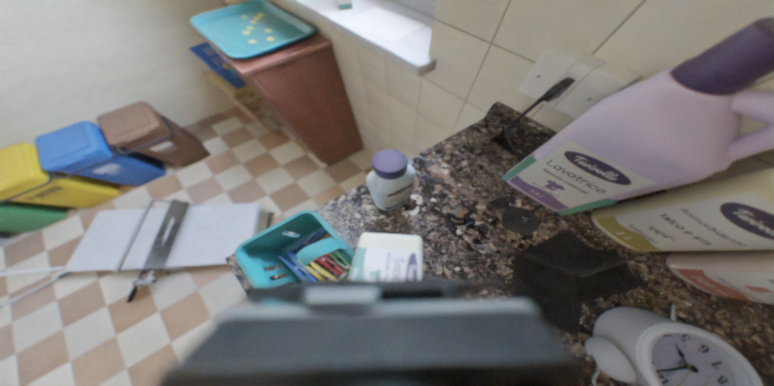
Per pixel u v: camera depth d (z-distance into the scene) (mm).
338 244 241
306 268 313
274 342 56
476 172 412
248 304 1081
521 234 354
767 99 156
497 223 364
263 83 750
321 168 1459
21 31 898
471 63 419
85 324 1059
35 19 893
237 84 1186
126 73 1176
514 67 365
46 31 931
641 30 237
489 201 383
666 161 201
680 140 186
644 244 309
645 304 303
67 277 1166
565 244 343
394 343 56
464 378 52
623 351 249
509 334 59
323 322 63
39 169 1082
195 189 1405
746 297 269
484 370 52
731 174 269
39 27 913
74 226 1305
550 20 287
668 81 175
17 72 978
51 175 1089
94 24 984
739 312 295
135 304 1095
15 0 836
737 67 147
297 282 319
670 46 231
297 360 51
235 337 58
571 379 53
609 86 270
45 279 1164
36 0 859
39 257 1221
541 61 305
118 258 1121
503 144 483
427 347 55
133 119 1187
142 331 1038
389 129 953
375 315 66
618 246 341
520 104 407
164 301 1098
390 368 50
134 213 1241
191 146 1381
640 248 321
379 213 378
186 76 1333
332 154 1361
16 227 1213
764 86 207
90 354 1001
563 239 347
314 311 68
